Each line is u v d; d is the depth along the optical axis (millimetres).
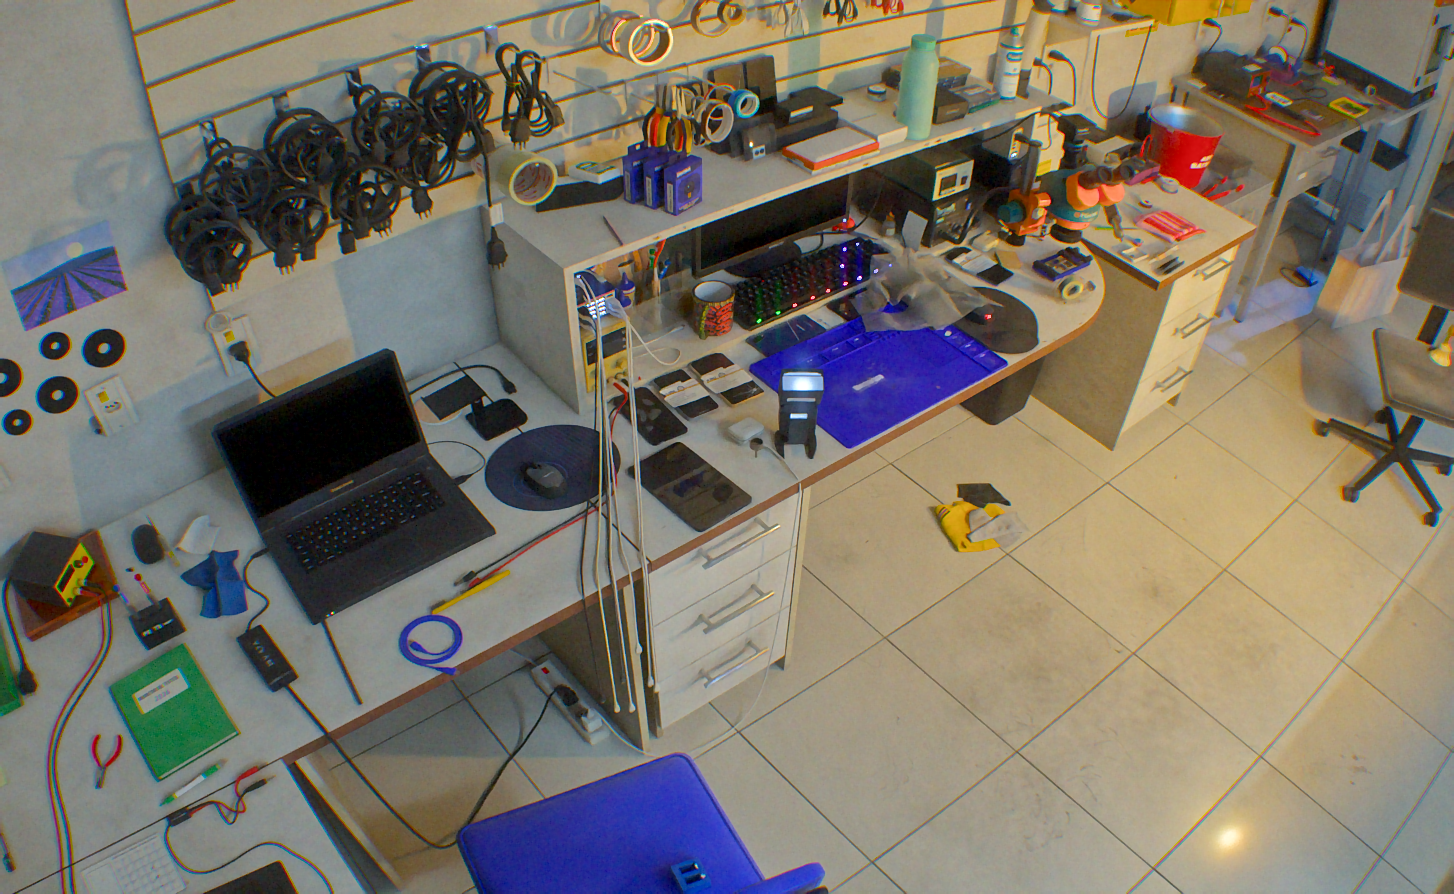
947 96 2205
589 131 1942
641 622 1983
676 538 1785
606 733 2302
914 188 2347
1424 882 1949
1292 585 2661
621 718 2279
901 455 3012
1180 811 2165
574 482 1871
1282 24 3563
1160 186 2783
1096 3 2425
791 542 2006
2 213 1272
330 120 1572
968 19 2397
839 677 2457
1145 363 2774
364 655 1584
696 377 2093
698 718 2367
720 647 2180
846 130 2085
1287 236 4087
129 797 1349
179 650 1547
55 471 1613
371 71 1561
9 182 1250
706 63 2006
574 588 1700
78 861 1253
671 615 1965
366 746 2266
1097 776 2246
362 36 1505
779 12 1964
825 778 2255
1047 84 2816
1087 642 2532
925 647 2523
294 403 1679
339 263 1789
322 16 1433
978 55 2513
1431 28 3198
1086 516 2849
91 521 1731
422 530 1758
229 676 1534
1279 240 4053
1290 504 2896
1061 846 2116
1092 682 2442
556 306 1842
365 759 2241
